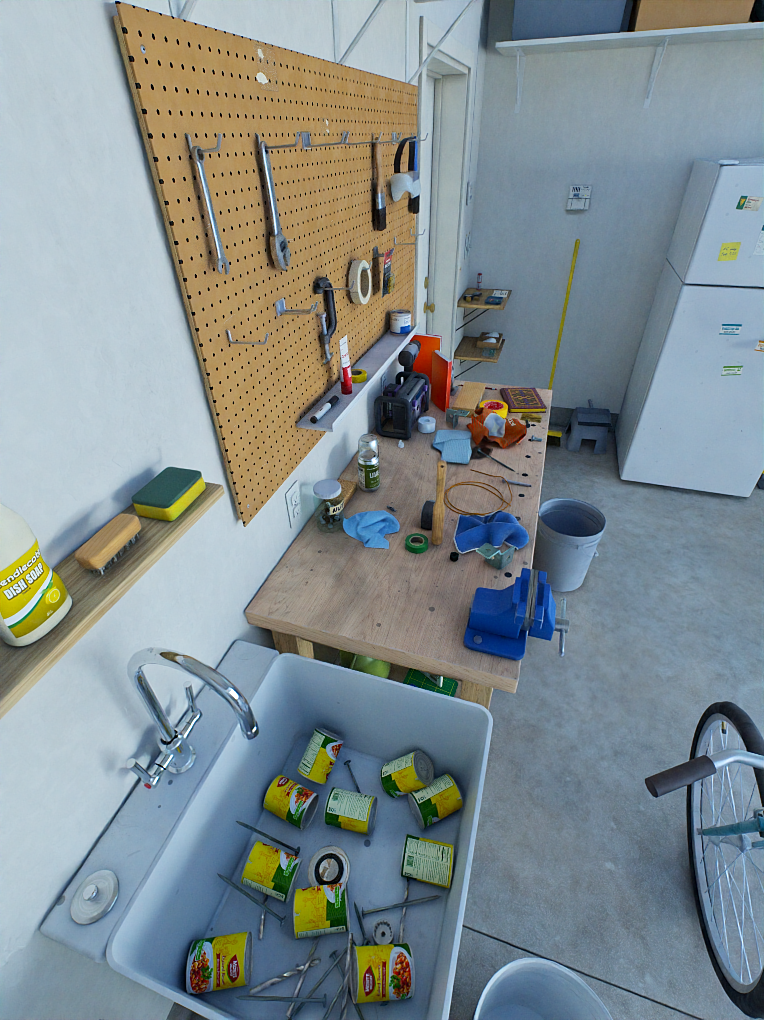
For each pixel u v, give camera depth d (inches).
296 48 38.71
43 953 29.77
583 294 125.93
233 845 40.21
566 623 40.76
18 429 22.82
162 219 28.82
